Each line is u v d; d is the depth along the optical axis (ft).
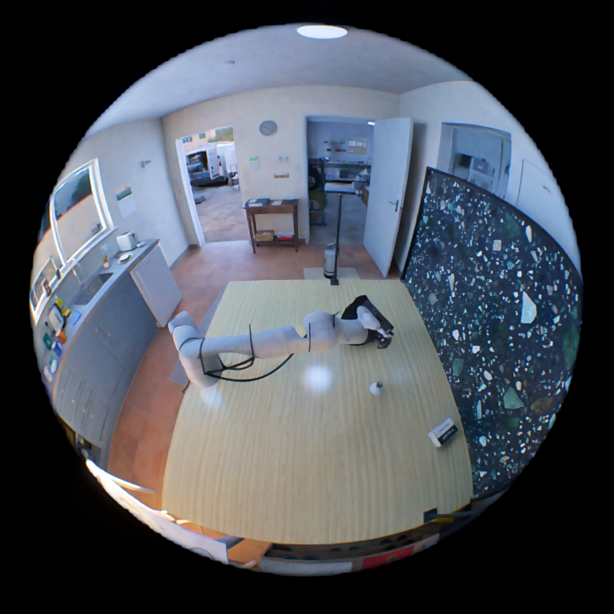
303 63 3.622
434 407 2.547
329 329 1.668
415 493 1.662
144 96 2.723
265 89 6.256
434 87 3.470
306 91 6.374
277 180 9.384
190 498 1.609
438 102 3.752
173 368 5.817
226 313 4.137
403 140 5.578
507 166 6.892
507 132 1.767
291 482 1.947
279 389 2.934
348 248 11.252
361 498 1.740
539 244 1.138
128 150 5.263
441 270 3.162
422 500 1.555
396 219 7.366
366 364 3.212
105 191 4.826
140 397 4.901
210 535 2.226
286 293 4.567
